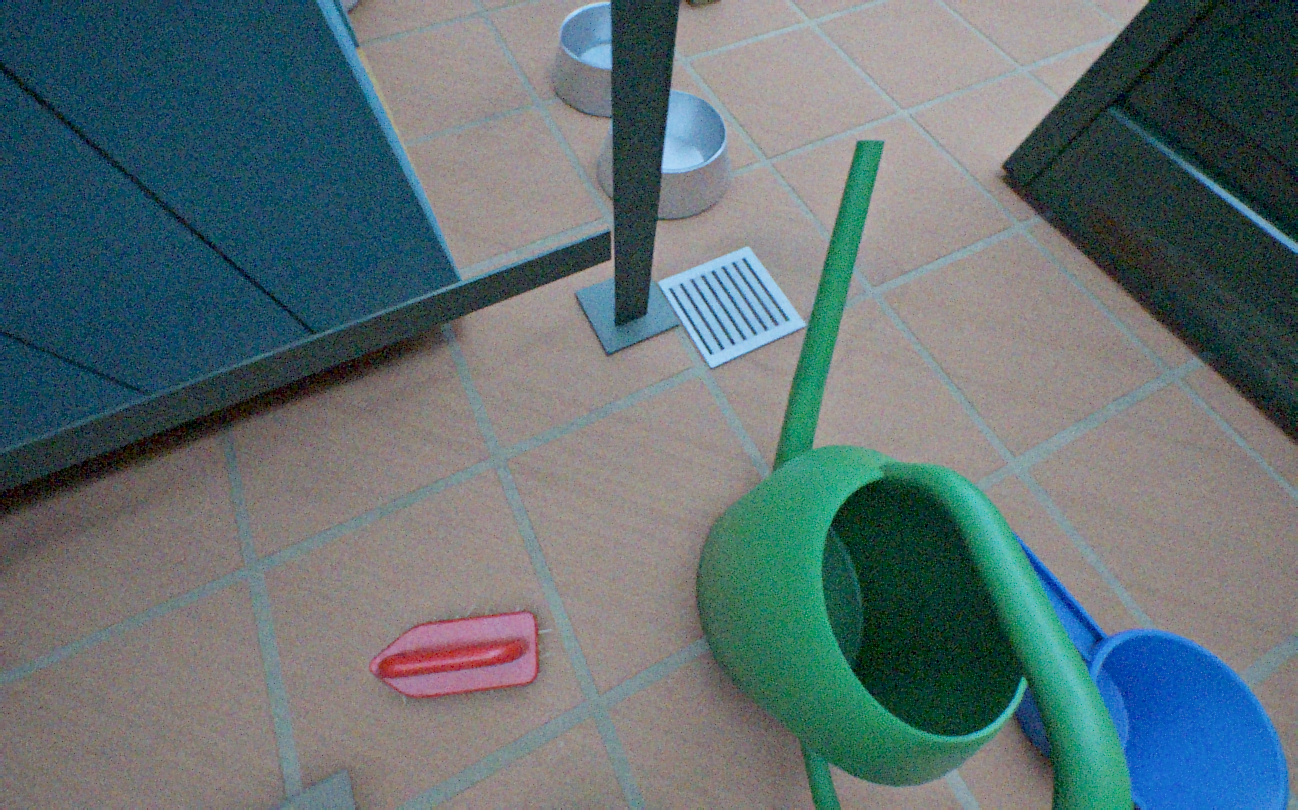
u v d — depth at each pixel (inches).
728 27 30.87
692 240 23.93
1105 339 22.16
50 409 14.51
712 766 15.49
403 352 21.13
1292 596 17.89
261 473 18.89
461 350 21.28
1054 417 20.55
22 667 16.19
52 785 14.93
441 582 17.48
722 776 15.39
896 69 29.54
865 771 9.63
